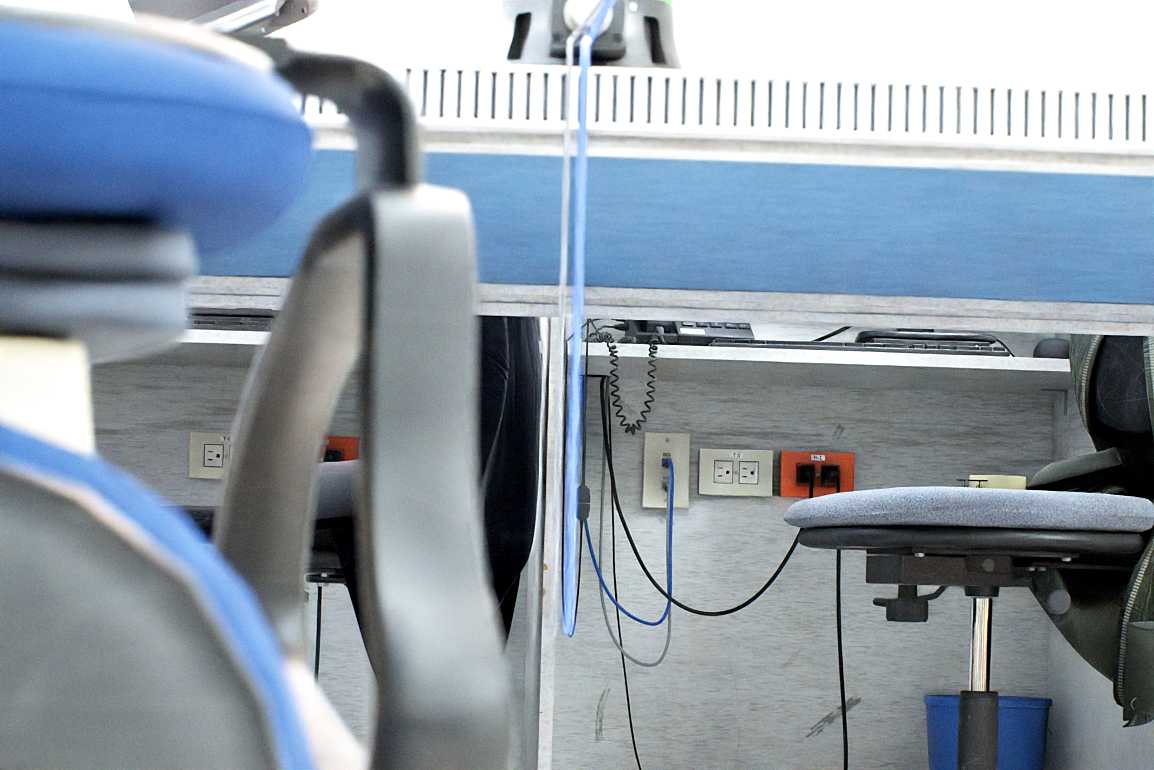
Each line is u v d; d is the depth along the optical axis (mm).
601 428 4764
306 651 1365
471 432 1084
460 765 1014
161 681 878
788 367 4432
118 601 877
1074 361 4004
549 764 3983
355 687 4719
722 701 4744
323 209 2834
